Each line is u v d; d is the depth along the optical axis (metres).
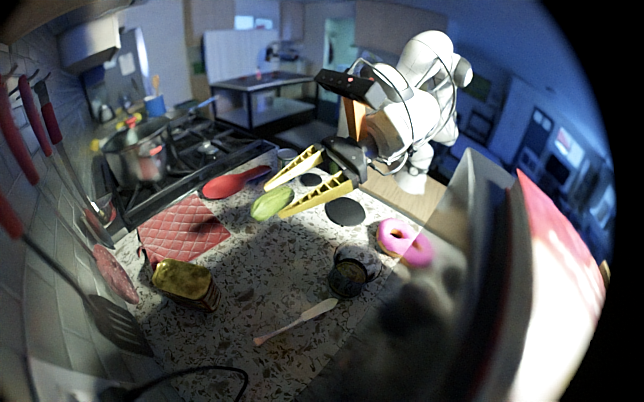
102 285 0.258
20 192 0.105
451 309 0.060
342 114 2.146
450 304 0.063
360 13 2.302
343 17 2.752
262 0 2.664
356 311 0.328
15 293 0.054
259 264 0.401
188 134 0.805
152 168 0.500
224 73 2.630
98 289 0.233
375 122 0.277
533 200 0.065
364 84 0.197
